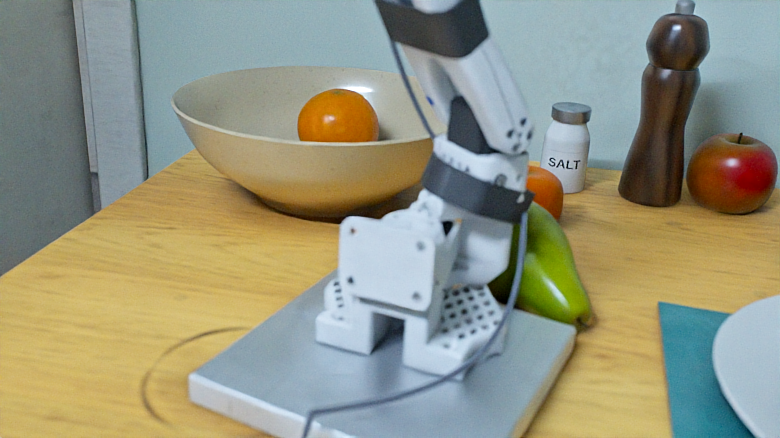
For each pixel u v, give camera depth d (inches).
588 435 16.12
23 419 15.77
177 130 36.73
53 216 36.08
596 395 17.41
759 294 22.33
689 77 26.64
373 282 15.89
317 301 19.17
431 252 15.14
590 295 21.72
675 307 20.94
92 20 35.01
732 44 30.25
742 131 31.31
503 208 17.63
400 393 15.03
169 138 36.97
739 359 17.36
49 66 34.32
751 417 15.23
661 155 27.64
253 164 23.09
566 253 20.04
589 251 24.41
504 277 19.98
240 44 34.53
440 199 17.54
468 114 17.33
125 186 37.75
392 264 15.57
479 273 18.61
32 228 34.85
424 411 15.37
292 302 19.07
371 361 16.88
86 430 15.54
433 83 17.52
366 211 26.32
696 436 15.98
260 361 16.69
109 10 34.66
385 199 25.83
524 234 17.87
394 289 15.75
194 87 27.87
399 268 15.54
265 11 33.75
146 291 20.73
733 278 23.19
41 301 20.03
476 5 15.10
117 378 17.14
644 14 30.53
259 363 16.62
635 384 17.89
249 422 15.68
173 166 29.70
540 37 31.66
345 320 17.16
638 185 28.17
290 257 22.97
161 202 26.38
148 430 15.60
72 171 36.88
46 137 34.82
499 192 17.38
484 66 15.56
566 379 17.91
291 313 18.58
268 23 33.91
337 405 14.57
